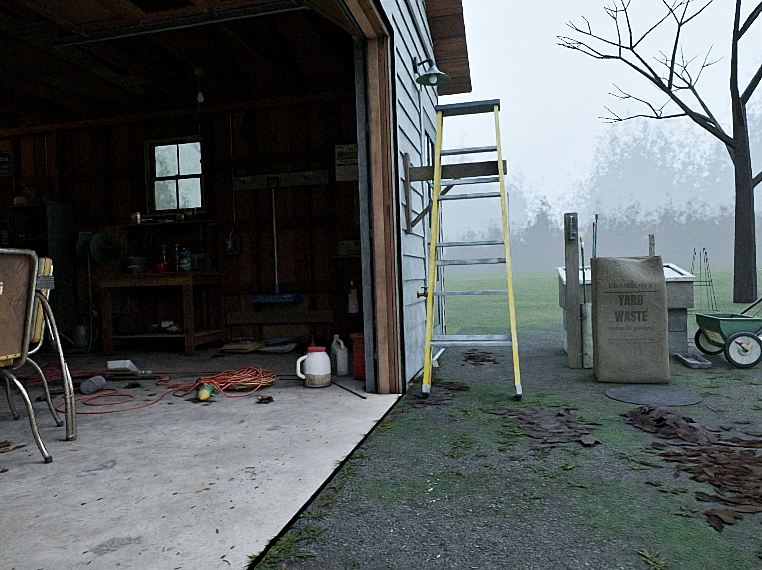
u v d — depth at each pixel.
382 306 3.211
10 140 6.349
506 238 3.117
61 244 6.000
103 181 6.078
